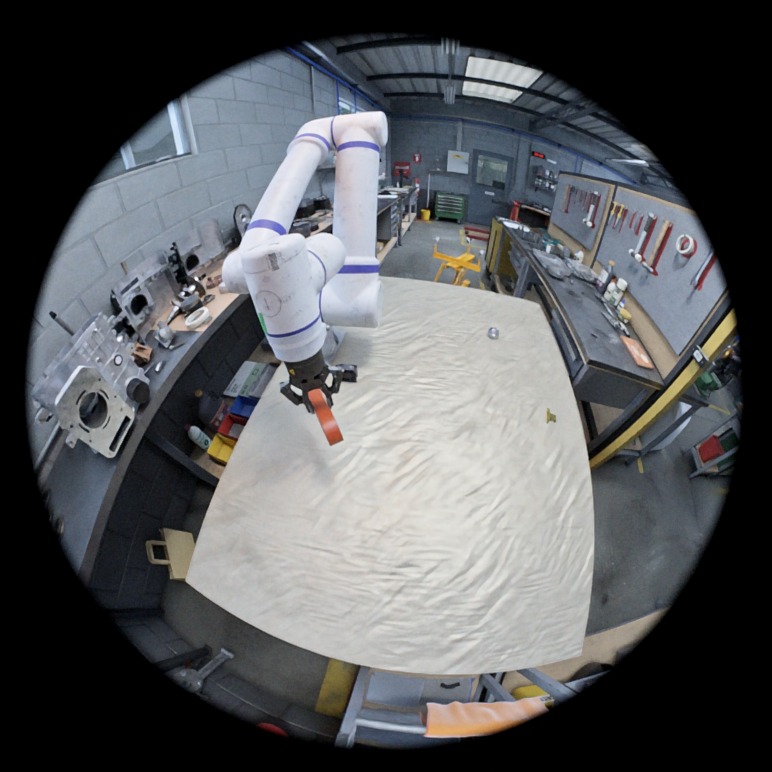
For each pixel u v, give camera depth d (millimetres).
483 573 459
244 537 514
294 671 623
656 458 1227
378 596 440
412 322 1037
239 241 1214
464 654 319
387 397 795
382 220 2873
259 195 1305
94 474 336
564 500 548
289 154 419
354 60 1084
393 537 534
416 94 2300
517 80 1142
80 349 261
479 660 300
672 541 728
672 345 570
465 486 608
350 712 260
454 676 528
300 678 596
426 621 393
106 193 304
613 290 1001
